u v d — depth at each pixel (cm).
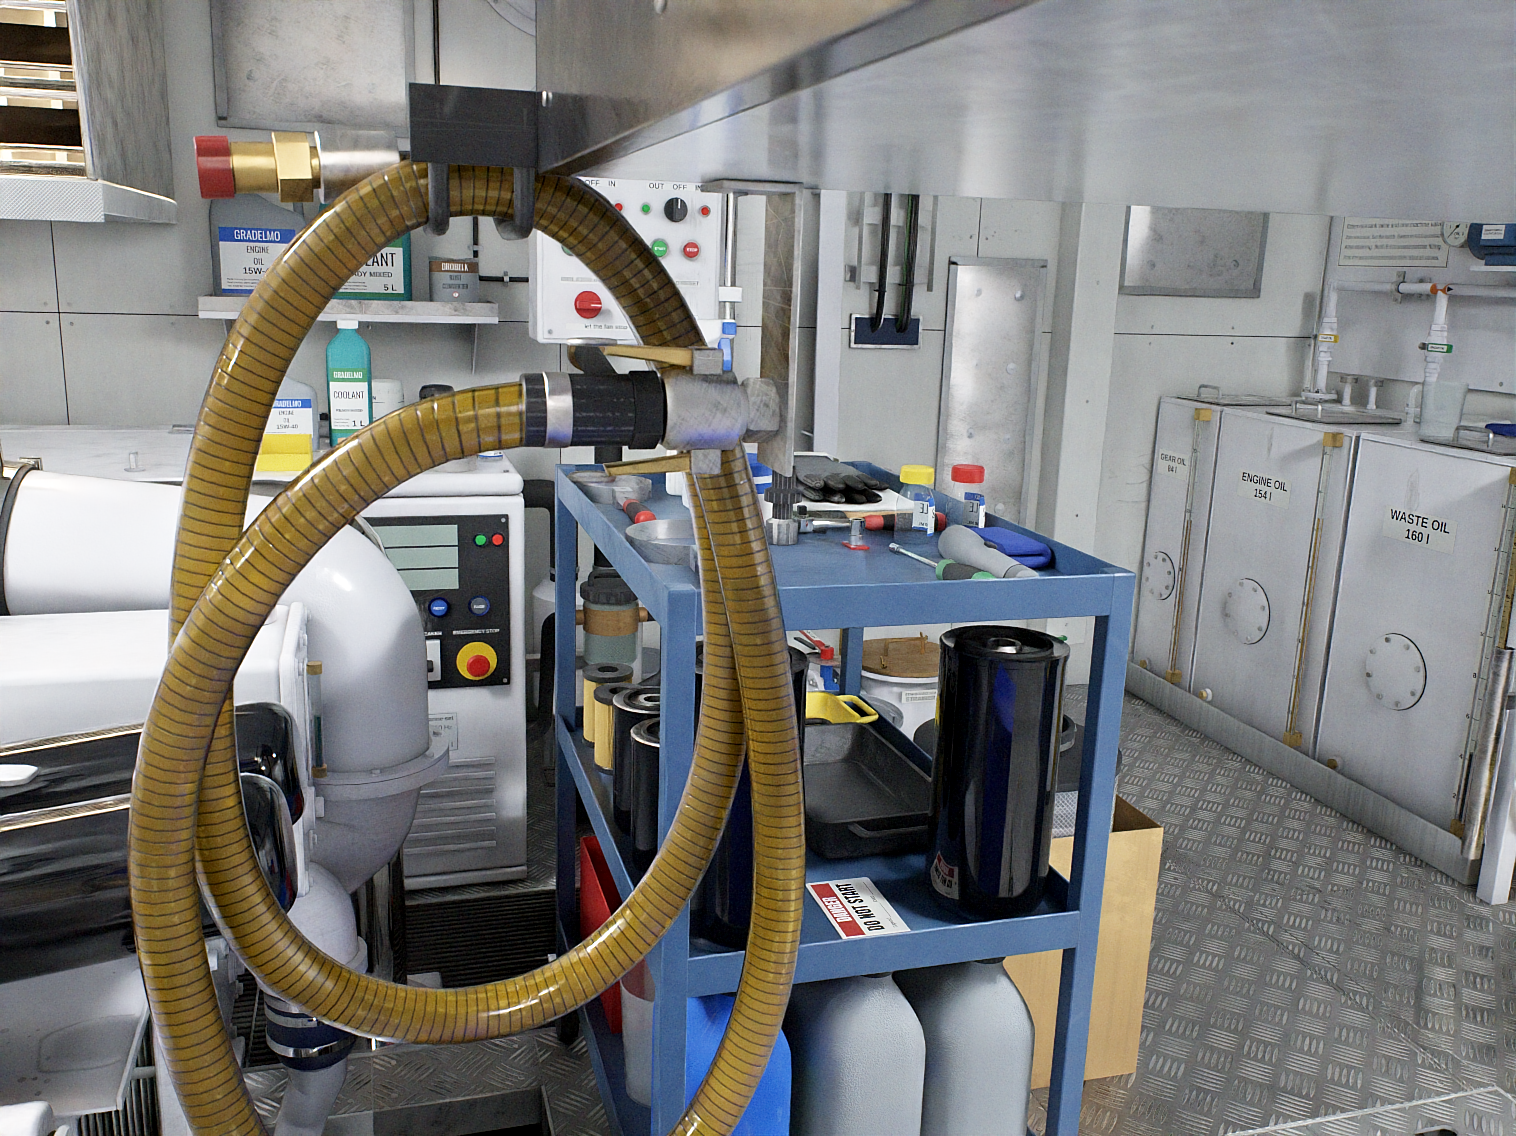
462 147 62.0
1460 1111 193.8
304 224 287.4
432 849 246.7
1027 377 359.9
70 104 227.8
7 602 155.2
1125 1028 198.0
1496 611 263.8
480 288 315.1
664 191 240.0
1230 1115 191.0
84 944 102.4
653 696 157.8
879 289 338.1
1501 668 247.0
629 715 152.6
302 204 289.6
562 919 199.6
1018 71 25.9
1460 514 271.8
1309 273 379.8
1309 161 42.9
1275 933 244.9
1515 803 254.1
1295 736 320.0
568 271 238.4
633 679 299.5
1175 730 353.4
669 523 152.2
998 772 134.0
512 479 235.7
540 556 334.5
